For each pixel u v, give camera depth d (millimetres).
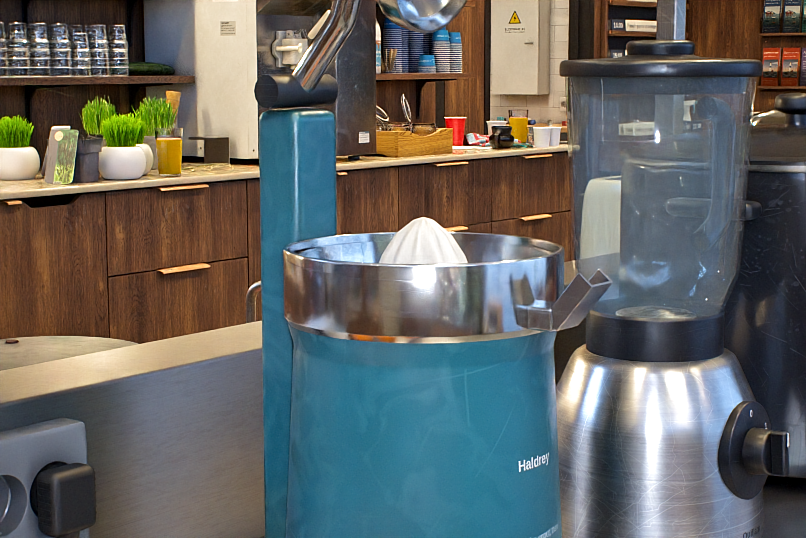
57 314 4391
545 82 9351
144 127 4771
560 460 1127
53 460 983
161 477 1088
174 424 1094
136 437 1066
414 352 877
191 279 4802
